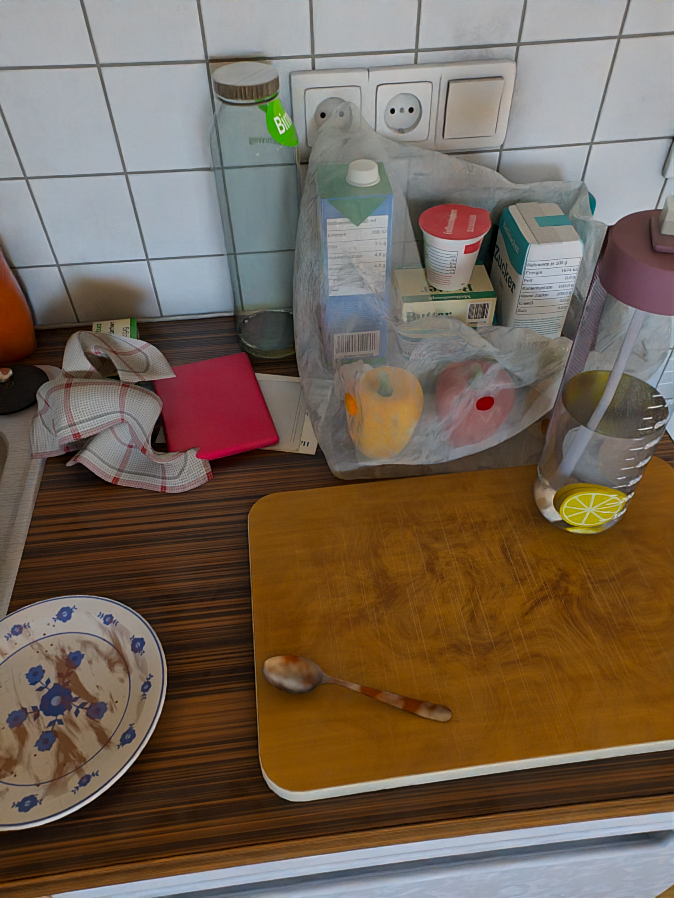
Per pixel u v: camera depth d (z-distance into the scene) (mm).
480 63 671
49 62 638
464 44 665
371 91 676
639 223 441
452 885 615
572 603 545
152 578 588
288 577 565
